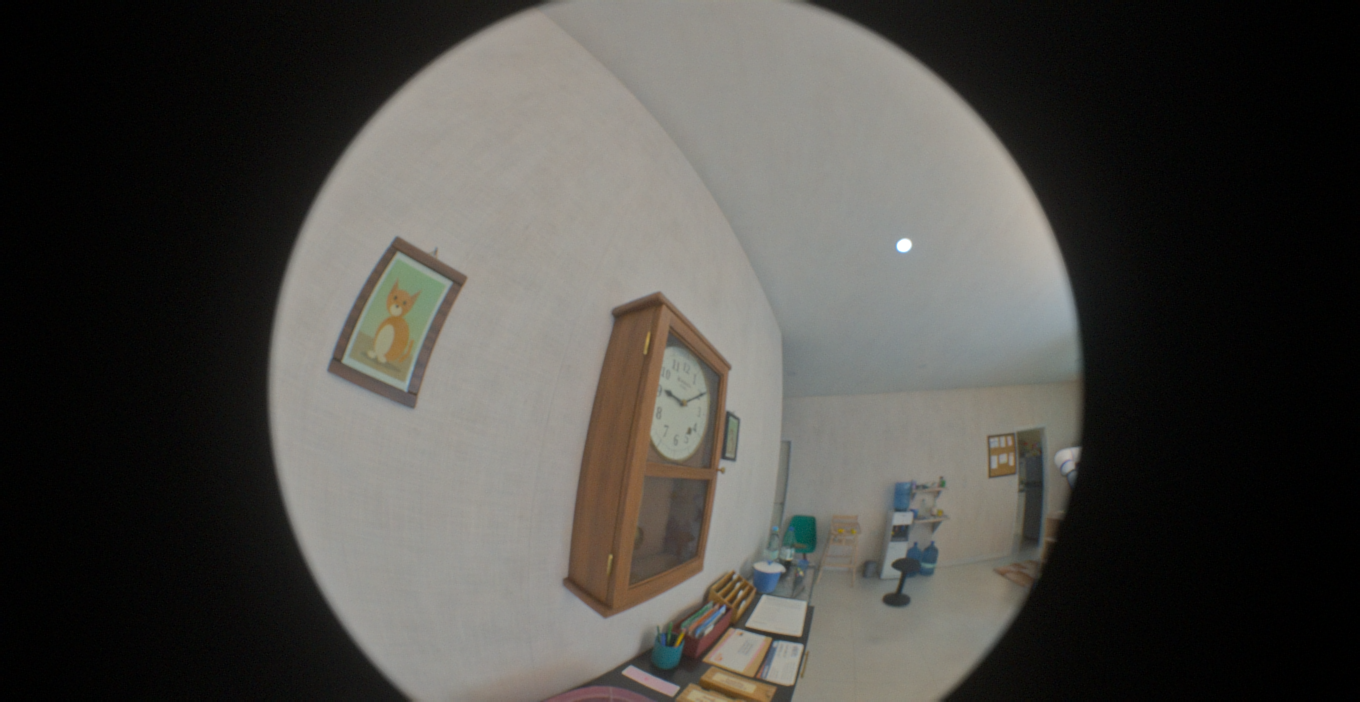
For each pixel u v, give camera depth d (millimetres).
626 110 468
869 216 807
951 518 1622
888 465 2565
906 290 1148
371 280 108
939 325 1271
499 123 188
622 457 346
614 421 379
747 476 1132
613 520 318
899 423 2633
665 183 652
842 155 568
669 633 464
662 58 318
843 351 2167
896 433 2624
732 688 275
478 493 243
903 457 2452
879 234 877
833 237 1037
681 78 407
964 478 1676
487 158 203
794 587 989
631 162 509
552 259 353
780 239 1178
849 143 496
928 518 1719
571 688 235
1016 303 528
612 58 303
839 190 750
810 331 1997
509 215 271
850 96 288
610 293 469
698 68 356
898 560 1437
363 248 90
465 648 130
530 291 324
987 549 958
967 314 983
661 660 384
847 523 2531
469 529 218
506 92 159
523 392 319
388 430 147
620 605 277
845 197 771
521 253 302
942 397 2247
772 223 1085
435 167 135
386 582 86
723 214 1103
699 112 561
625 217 500
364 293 103
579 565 325
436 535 175
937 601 841
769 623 588
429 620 111
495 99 151
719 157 774
